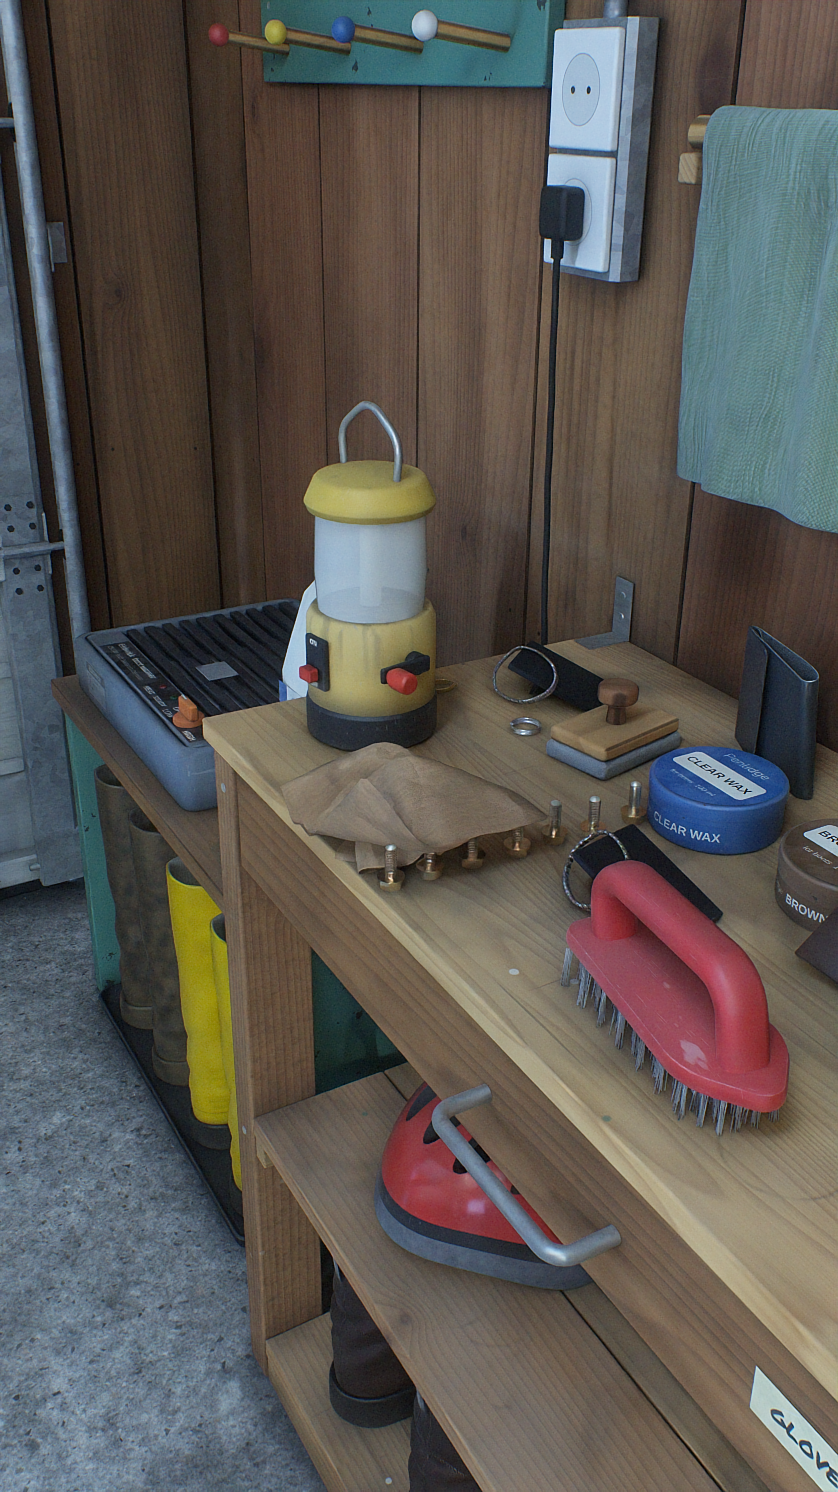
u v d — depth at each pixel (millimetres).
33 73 1721
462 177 1299
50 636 1961
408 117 1360
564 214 1076
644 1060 695
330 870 908
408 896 832
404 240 1417
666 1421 931
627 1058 696
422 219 1377
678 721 1012
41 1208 1533
